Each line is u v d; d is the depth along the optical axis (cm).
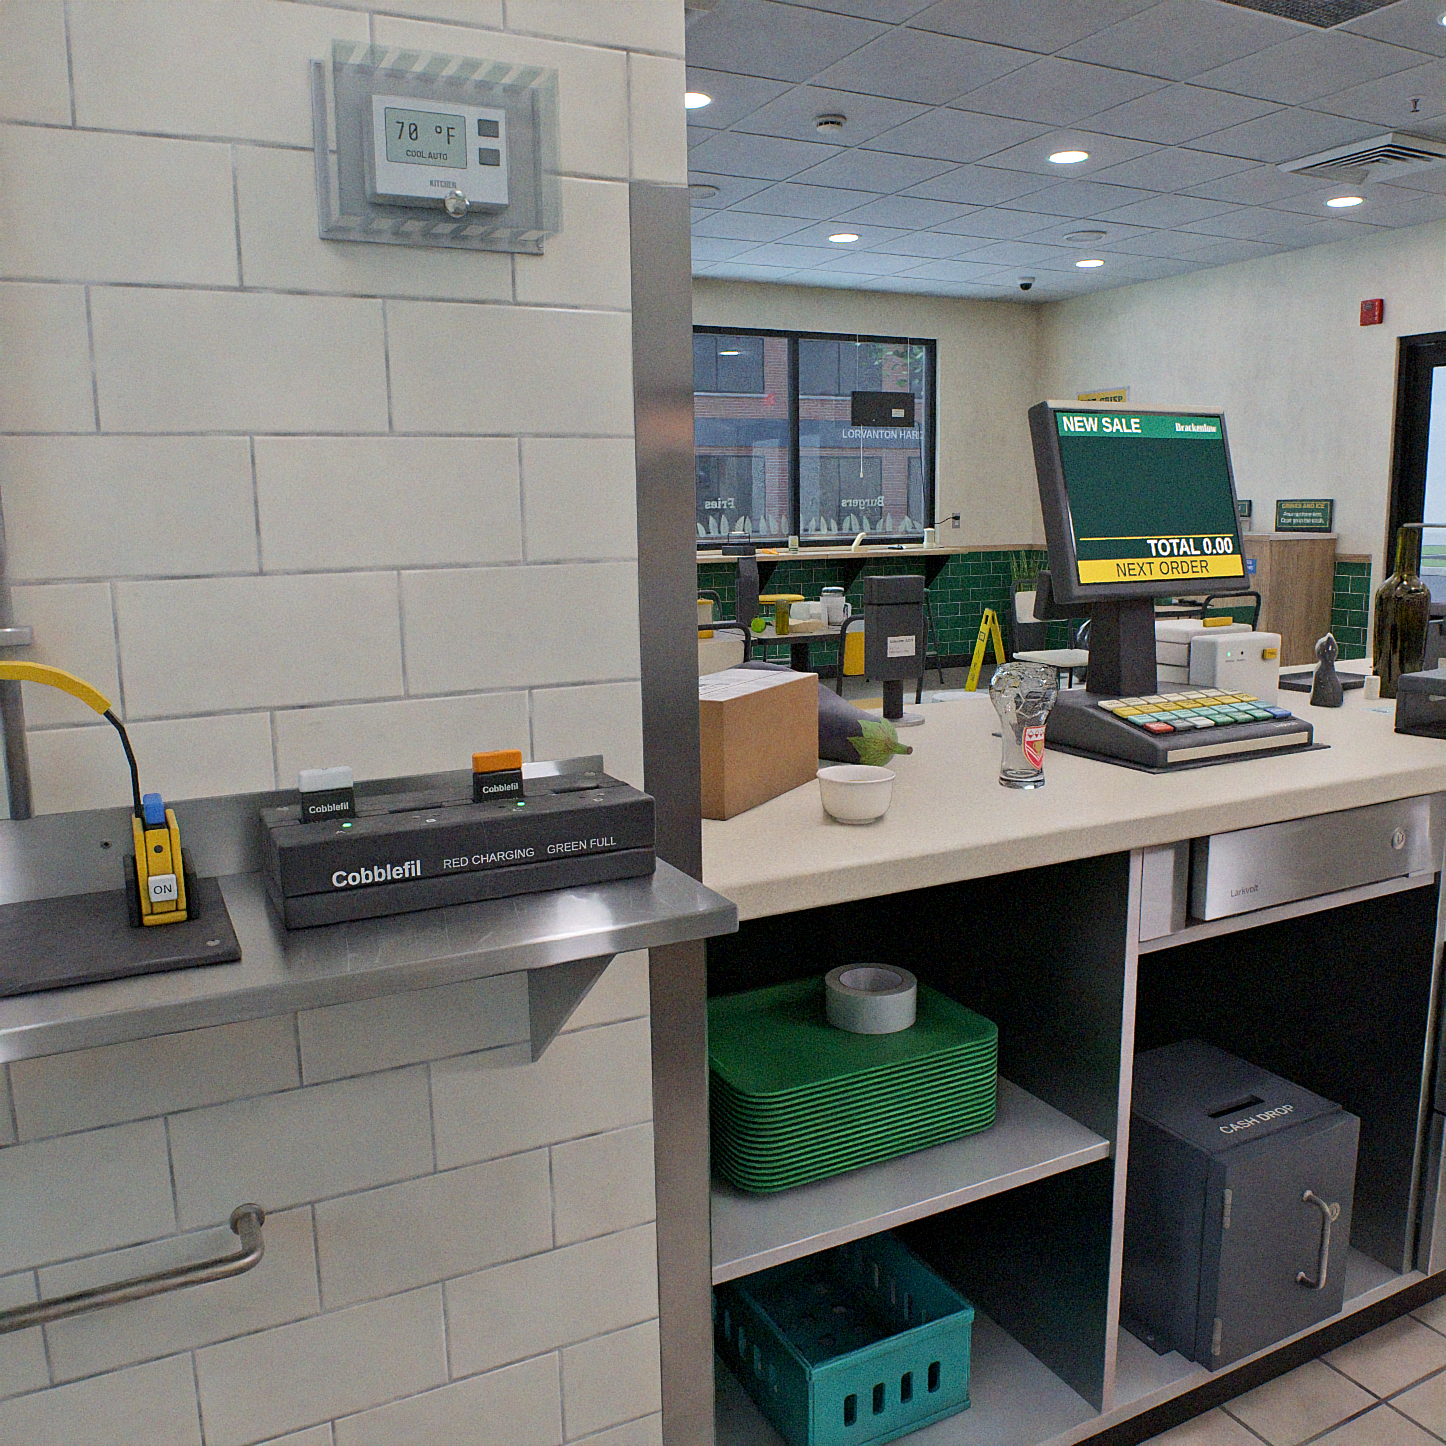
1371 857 154.9
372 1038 99.0
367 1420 103.5
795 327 857.1
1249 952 197.1
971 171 561.1
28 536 83.2
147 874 77.2
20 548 83.1
